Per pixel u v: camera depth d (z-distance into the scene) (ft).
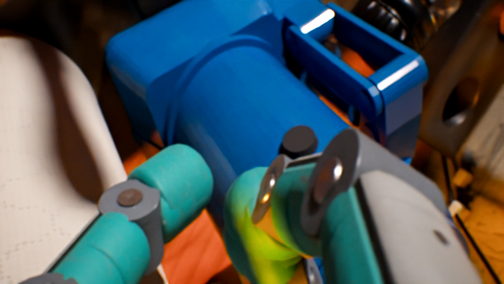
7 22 0.848
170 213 0.411
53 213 0.498
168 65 0.879
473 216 1.503
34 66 0.770
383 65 0.872
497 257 1.429
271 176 0.362
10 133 0.595
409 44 1.076
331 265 0.212
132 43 0.915
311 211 0.262
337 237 0.216
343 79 0.828
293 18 0.976
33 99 0.679
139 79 0.879
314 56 0.898
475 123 1.418
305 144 0.641
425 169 1.656
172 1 0.969
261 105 0.746
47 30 0.880
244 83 0.800
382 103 0.766
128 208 0.388
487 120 1.539
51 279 0.325
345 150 0.253
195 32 0.915
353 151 0.243
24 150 0.573
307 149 0.636
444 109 1.439
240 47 0.901
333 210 0.231
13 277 0.423
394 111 0.783
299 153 0.636
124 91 0.937
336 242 0.215
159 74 0.870
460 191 1.549
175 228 0.422
